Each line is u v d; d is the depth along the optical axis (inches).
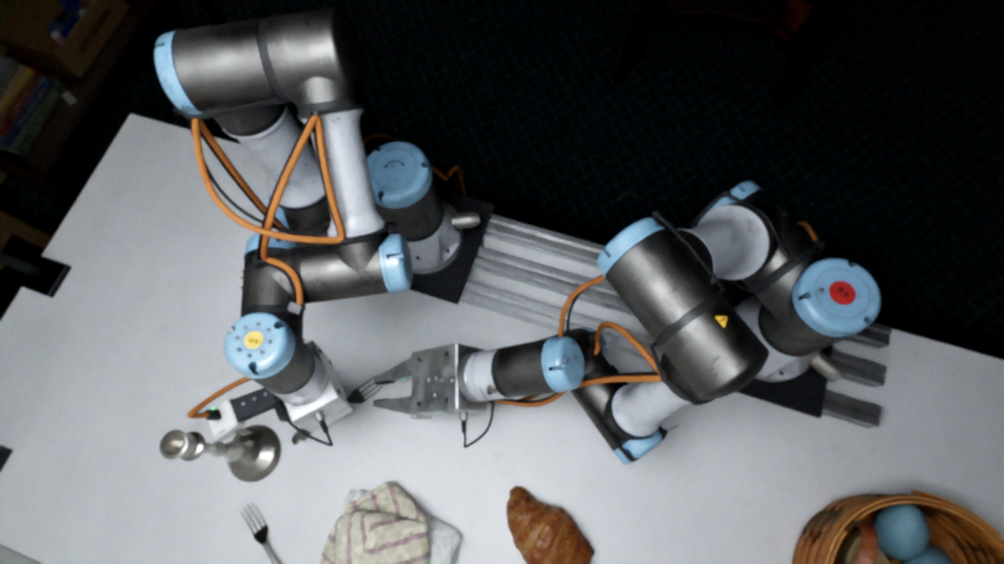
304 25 19.23
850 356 31.31
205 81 19.58
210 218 38.36
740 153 70.56
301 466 32.59
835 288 24.11
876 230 66.06
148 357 35.41
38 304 37.14
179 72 19.39
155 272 37.31
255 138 22.32
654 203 69.14
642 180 70.27
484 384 26.19
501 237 35.90
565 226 68.95
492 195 71.02
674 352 19.69
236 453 30.18
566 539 28.72
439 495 31.56
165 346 35.57
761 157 70.18
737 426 31.66
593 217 69.09
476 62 77.91
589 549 29.27
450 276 34.24
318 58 19.35
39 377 35.47
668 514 30.44
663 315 19.57
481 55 78.24
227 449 29.46
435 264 33.51
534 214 69.76
